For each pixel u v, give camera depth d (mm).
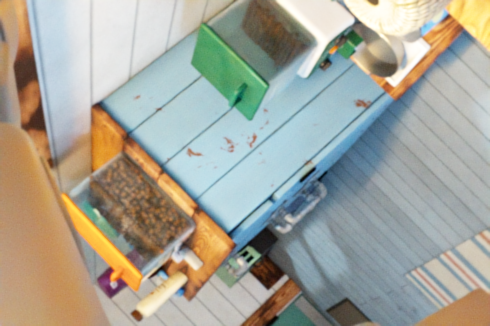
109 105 1735
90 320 101
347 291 3721
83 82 1561
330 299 3988
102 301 4026
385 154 2562
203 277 2039
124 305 4041
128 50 1611
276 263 4238
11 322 95
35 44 1247
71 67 1447
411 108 2264
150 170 1700
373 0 503
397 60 1587
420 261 2912
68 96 1559
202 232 1735
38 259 103
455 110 2109
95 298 106
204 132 1754
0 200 110
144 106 1749
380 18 510
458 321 129
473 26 553
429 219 2639
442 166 2352
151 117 1743
